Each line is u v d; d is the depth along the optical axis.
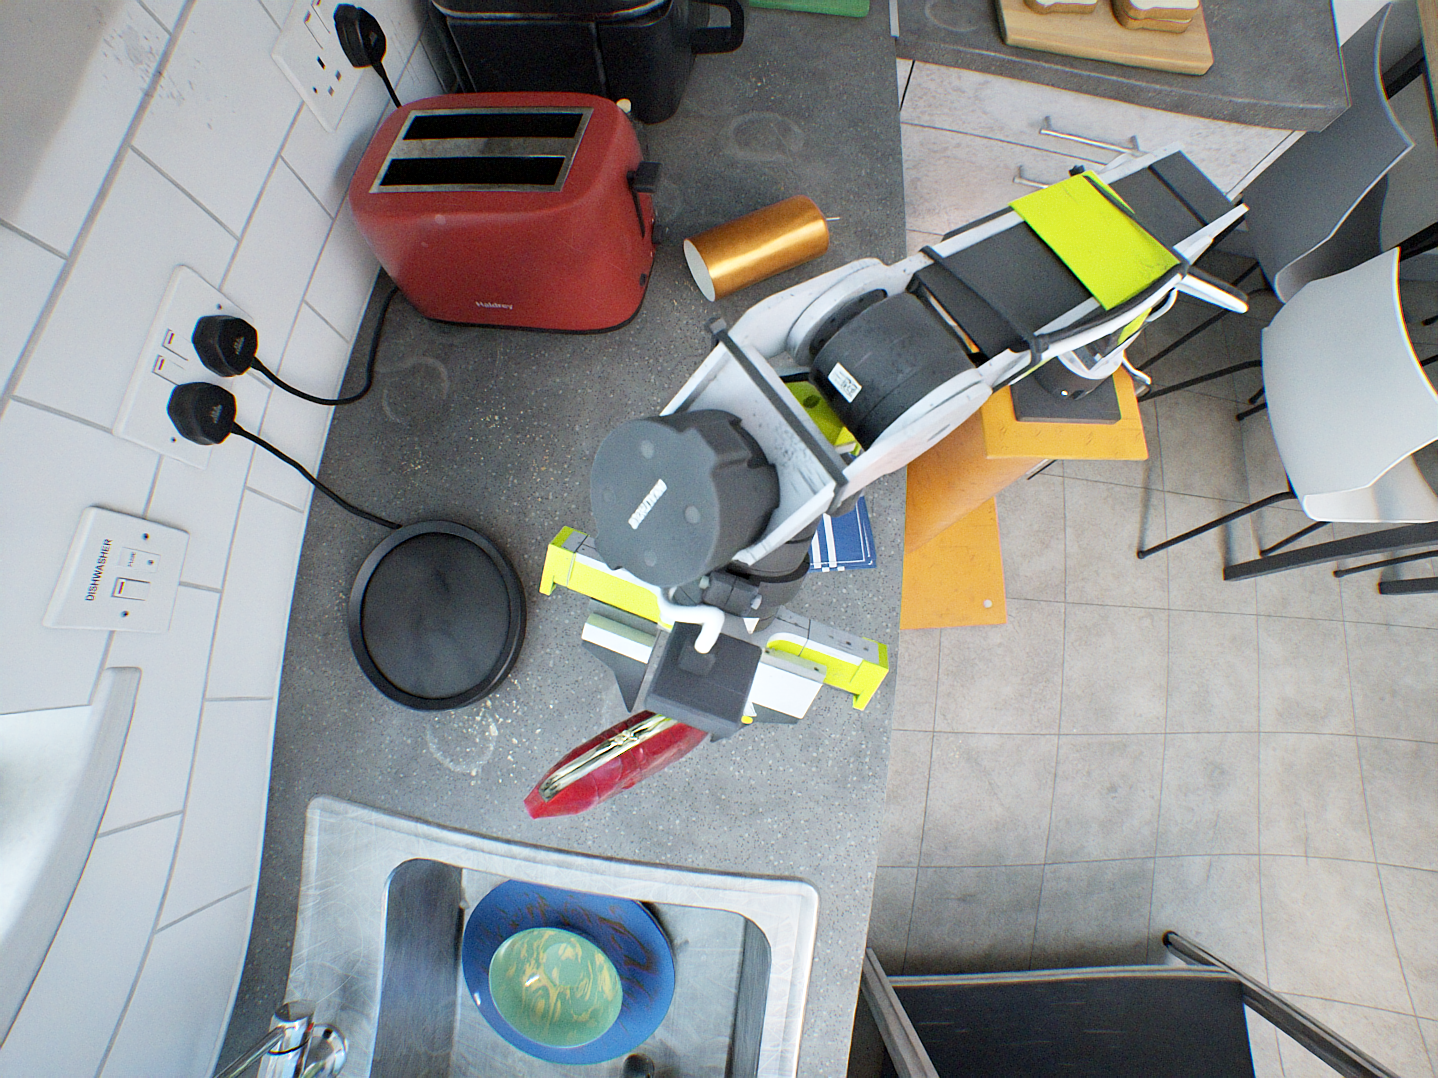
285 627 0.564
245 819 0.499
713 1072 0.614
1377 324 0.814
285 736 0.542
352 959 0.491
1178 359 1.645
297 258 0.519
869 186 0.684
